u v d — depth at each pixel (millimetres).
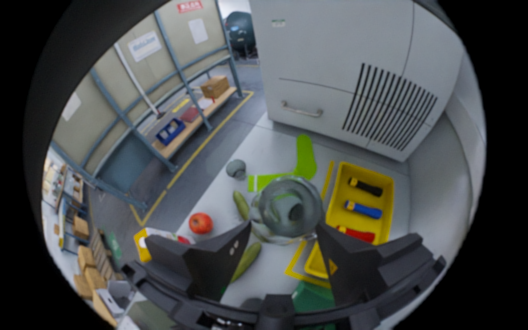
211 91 1946
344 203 323
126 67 703
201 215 321
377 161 376
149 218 1128
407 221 204
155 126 2321
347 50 226
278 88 429
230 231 82
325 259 63
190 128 1679
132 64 749
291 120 510
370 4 105
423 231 120
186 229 353
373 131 331
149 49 819
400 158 311
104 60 503
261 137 551
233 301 194
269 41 314
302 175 414
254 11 254
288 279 226
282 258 269
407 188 270
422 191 203
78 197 1147
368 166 376
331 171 402
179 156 1664
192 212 391
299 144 493
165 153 1466
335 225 291
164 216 1140
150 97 1034
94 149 639
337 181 339
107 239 871
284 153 483
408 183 279
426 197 172
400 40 118
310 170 419
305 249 273
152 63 913
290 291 200
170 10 752
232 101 2280
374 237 209
